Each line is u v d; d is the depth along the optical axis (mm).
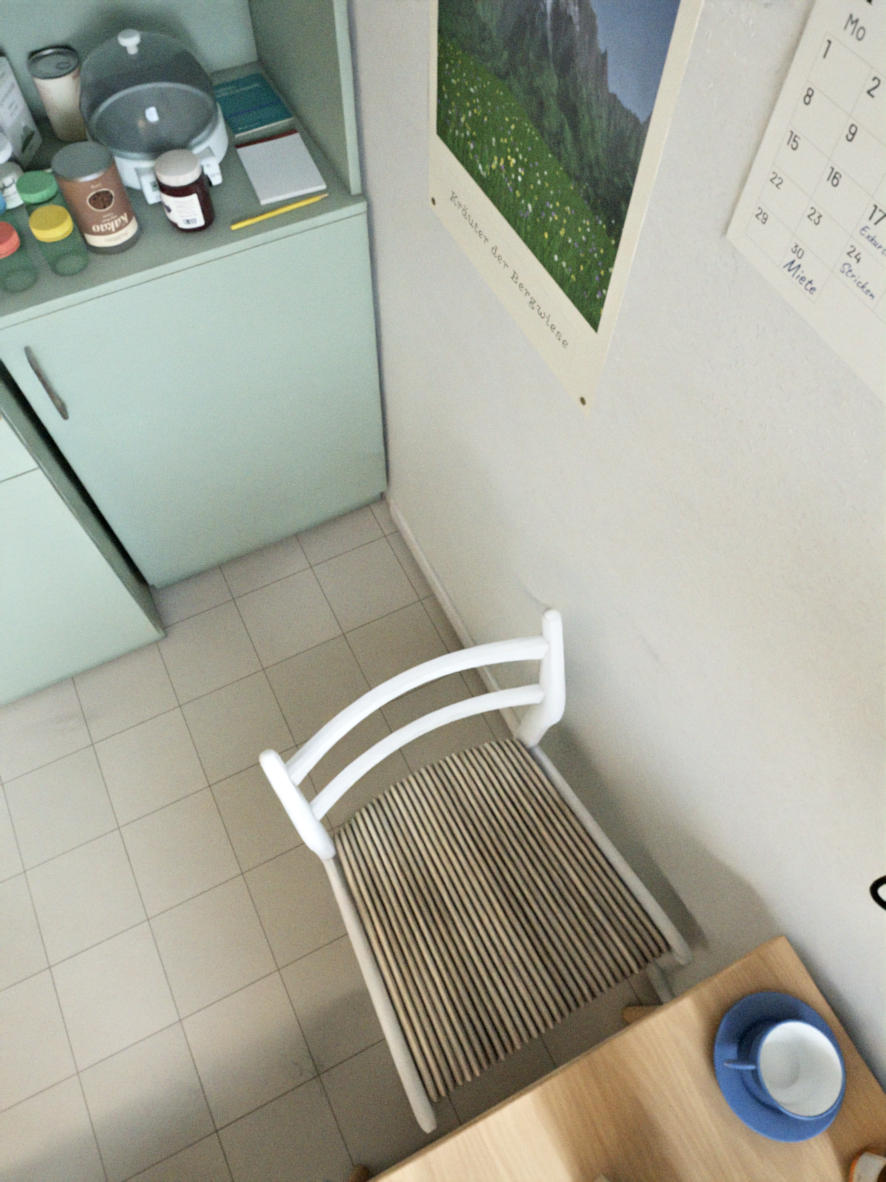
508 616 1477
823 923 853
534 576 1258
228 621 1884
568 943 1173
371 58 1027
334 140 1199
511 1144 807
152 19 1273
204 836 1657
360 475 1829
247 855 1641
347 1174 1392
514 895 1214
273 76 1356
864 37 419
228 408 1460
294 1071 1464
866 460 544
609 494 914
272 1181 1385
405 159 1060
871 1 408
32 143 1263
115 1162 1393
